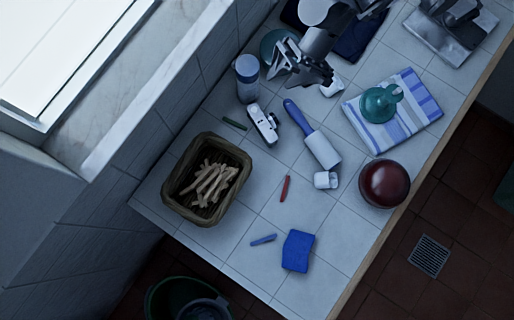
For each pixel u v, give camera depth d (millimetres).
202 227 1068
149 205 1161
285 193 1174
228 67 1245
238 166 1178
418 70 1246
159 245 1984
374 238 1156
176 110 1078
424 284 2013
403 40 1262
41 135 838
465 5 1074
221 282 1997
